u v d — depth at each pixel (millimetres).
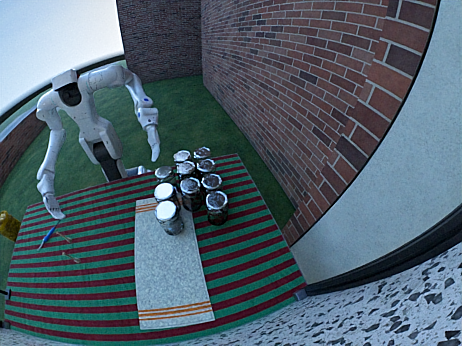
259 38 1402
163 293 508
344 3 456
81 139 700
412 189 289
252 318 463
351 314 164
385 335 70
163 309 467
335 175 597
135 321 423
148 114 713
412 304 77
